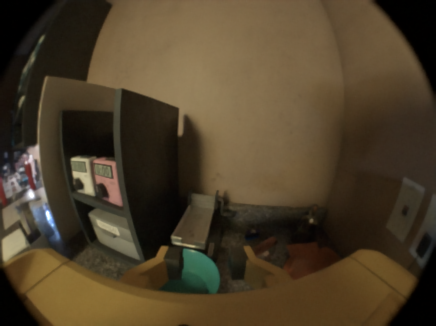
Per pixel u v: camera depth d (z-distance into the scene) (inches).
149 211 9.36
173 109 11.75
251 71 12.46
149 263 2.43
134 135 7.04
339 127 12.46
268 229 15.88
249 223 16.31
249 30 10.79
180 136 15.44
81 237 10.23
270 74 12.25
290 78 12.01
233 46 11.77
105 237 9.62
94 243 9.81
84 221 9.25
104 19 10.09
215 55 12.35
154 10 10.35
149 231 9.31
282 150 14.41
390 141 5.27
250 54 11.84
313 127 13.13
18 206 3.10
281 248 12.59
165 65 13.21
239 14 10.06
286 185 15.42
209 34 11.53
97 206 7.64
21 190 11.39
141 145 7.87
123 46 12.55
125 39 12.15
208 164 15.93
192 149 15.68
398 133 4.14
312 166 14.35
